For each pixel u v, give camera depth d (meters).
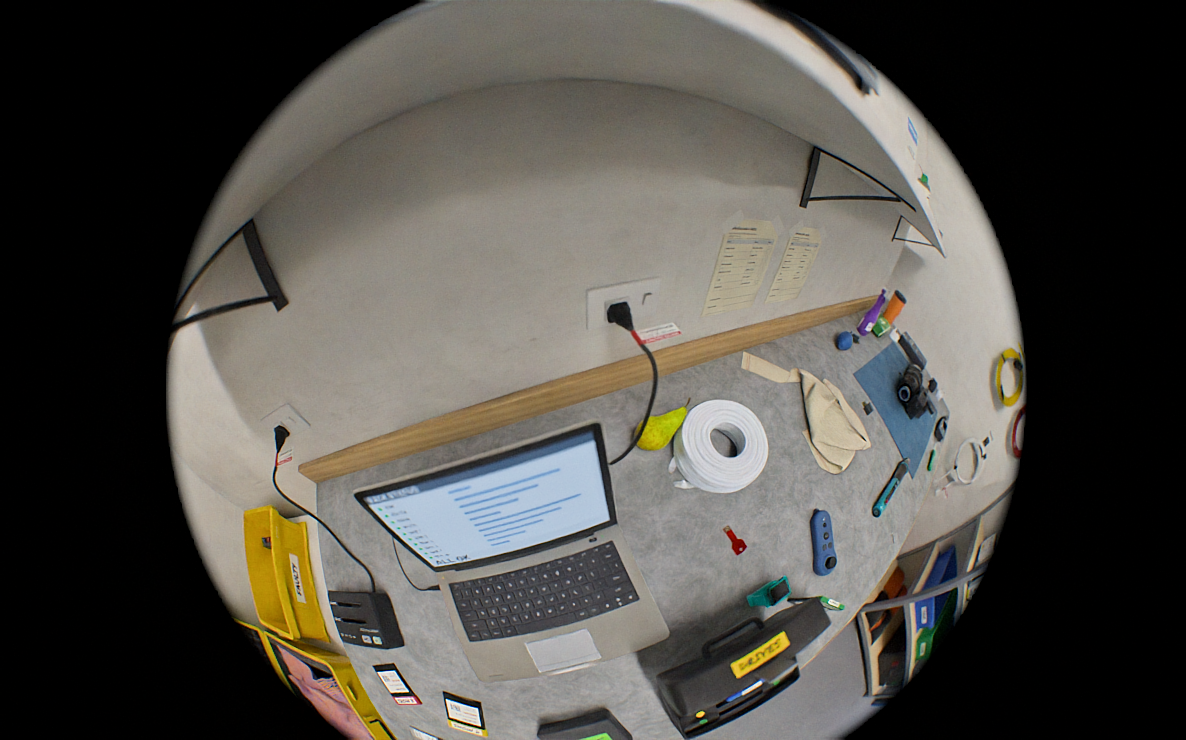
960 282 0.310
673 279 0.425
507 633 0.305
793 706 0.444
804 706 0.404
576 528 0.388
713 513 0.435
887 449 0.473
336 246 0.185
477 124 0.164
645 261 0.380
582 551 0.394
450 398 0.446
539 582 0.361
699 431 0.464
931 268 0.476
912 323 0.711
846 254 0.519
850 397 0.572
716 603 0.342
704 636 0.308
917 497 0.370
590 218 0.301
